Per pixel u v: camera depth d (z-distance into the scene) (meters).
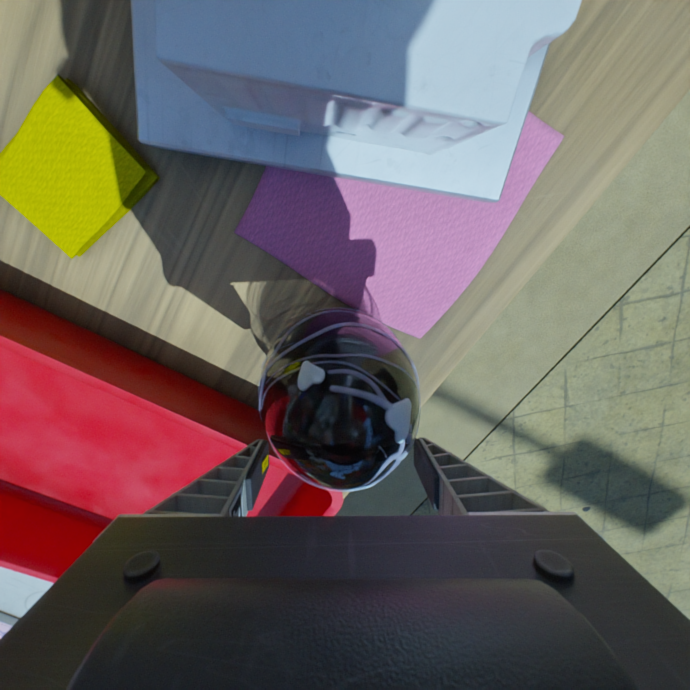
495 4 0.092
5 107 0.176
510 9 0.093
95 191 0.182
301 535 0.071
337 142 0.169
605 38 0.170
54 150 0.174
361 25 0.093
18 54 0.168
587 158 0.191
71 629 0.052
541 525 0.072
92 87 0.174
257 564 0.064
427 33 0.094
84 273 0.210
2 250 0.204
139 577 0.060
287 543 0.069
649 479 1.220
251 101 0.121
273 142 0.169
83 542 0.268
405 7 0.092
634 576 0.059
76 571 0.063
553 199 0.199
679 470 1.207
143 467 0.265
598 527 1.310
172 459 0.263
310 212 0.198
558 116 0.183
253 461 0.134
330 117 0.129
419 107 0.101
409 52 0.096
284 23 0.093
